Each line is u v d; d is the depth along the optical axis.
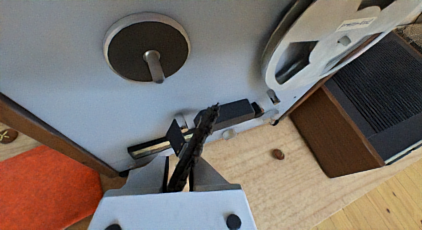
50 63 0.113
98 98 0.155
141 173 0.115
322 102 0.392
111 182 0.348
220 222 0.071
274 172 0.416
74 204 0.313
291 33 0.148
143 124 0.224
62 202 0.312
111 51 0.114
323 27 0.159
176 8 0.114
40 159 0.337
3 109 0.121
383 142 0.344
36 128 0.149
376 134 0.351
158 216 0.070
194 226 0.069
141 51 0.123
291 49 0.207
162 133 0.270
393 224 1.180
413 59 0.512
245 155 0.424
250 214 0.076
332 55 0.216
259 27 0.157
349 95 0.391
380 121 0.371
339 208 0.403
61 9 0.091
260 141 0.449
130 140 0.249
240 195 0.083
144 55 0.128
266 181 0.403
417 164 1.454
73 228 0.305
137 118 0.207
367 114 0.373
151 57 0.125
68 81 0.129
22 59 0.104
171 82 0.175
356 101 0.386
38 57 0.107
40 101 0.135
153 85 0.168
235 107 0.265
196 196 0.080
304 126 0.457
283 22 0.150
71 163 0.343
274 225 0.363
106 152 0.252
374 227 1.148
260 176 0.406
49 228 0.290
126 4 0.101
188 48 0.138
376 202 1.233
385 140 0.347
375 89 0.417
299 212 0.383
